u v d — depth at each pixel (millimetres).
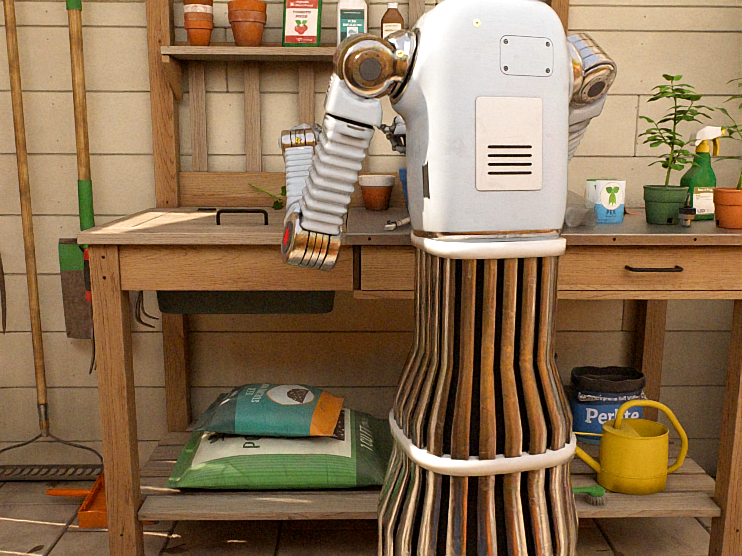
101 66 2057
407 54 1094
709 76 2099
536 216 1110
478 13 1064
